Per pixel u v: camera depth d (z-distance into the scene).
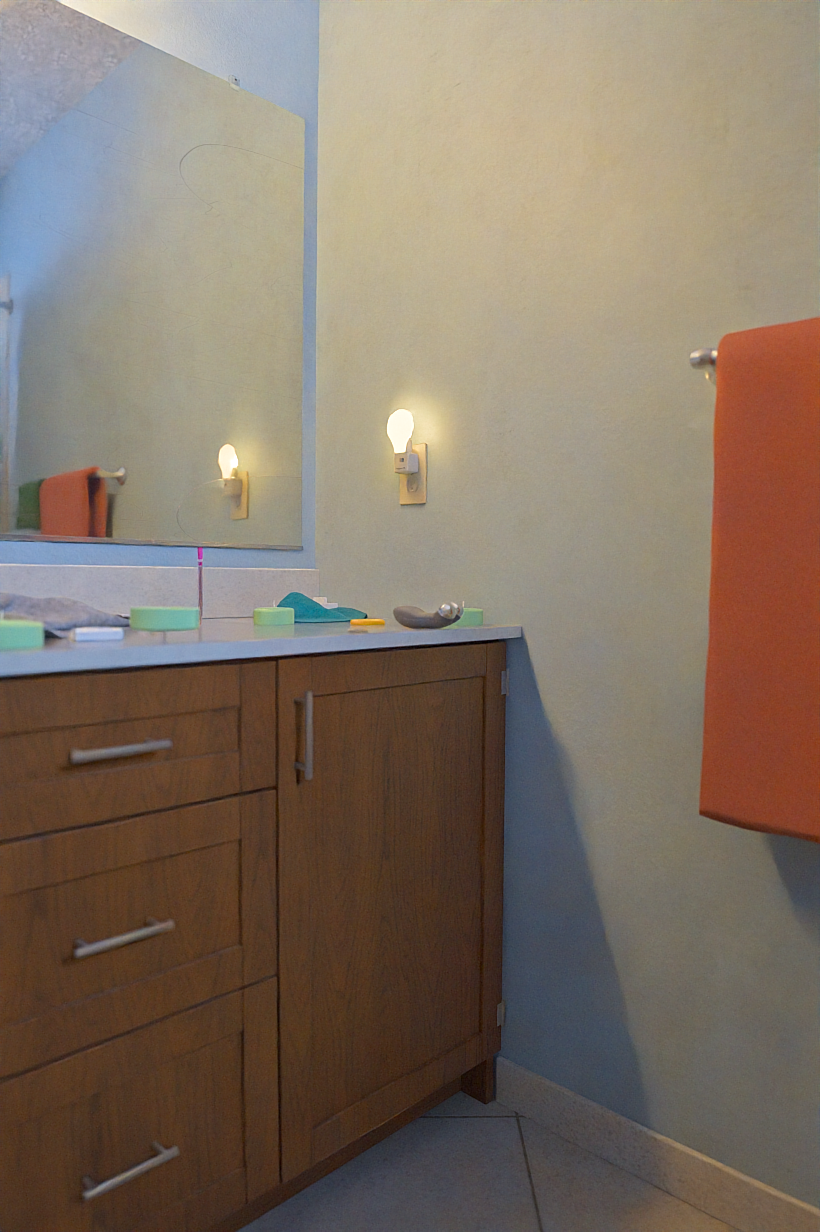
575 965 1.361
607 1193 1.234
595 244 1.311
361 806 1.209
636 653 1.275
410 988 1.293
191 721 1.007
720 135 1.161
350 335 1.725
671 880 1.239
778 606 1.022
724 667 1.067
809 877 1.097
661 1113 1.252
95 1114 0.925
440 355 1.549
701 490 1.197
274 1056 1.098
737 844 1.166
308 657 1.125
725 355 1.059
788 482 1.010
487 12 1.453
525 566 1.420
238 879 1.060
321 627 1.324
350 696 1.189
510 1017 1.458
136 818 0.951
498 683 1.419
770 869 1.134
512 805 1.448
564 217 1.350
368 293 1.684
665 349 1.231
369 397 1.687
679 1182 1.218
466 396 1.506
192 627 0.996
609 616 1.307
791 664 1.011
